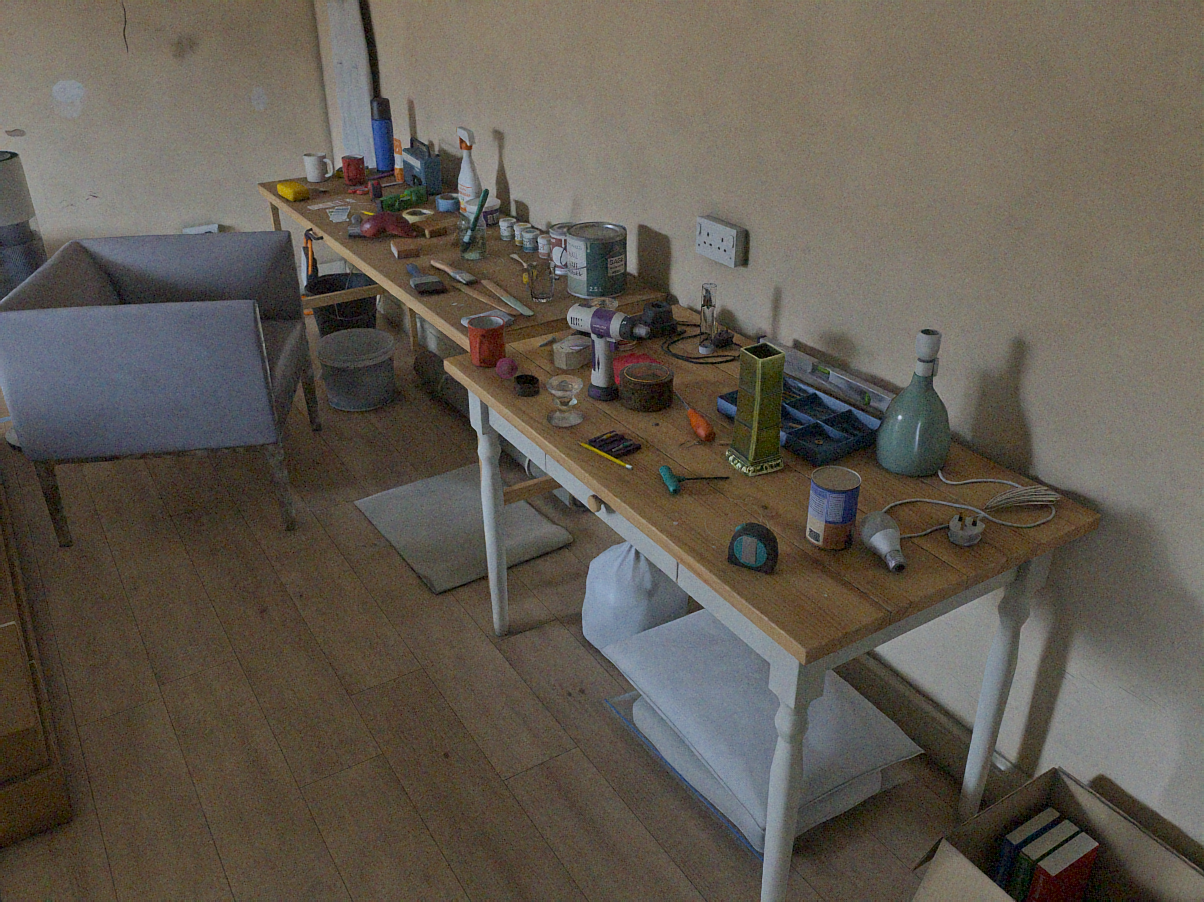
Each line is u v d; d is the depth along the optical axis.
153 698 2.403
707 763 1.994
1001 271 1.759
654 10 2.395
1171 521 1.609
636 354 2.268
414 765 2.210
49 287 2.857
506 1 2.979
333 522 3.080
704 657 2.176
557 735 2.287
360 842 2.030
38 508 3.164
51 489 2.881
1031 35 1.598
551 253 2.754
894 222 1.936
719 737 1.998
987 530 1.646
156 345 2.704
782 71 2.087
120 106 4.177
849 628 1.427
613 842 2.026
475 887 1.935
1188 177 1.449
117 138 4.218
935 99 1.784
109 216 4.320
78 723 2.331
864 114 1.930
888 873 1.957
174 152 4.355
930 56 1.769
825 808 2.031
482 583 2.799
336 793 2.142
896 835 2.036
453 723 2.323
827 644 1.405
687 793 2.135
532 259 2.877
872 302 2.039
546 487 2.691
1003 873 1.813
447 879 1.952
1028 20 1.596
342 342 3.868
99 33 4.036
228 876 1.961
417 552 2.924
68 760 2.231
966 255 1.813
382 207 3.272
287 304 3.340
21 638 2.302
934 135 1.805
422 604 2.717
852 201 2.014
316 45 4.486
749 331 2.403
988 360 1.832
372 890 1.931
